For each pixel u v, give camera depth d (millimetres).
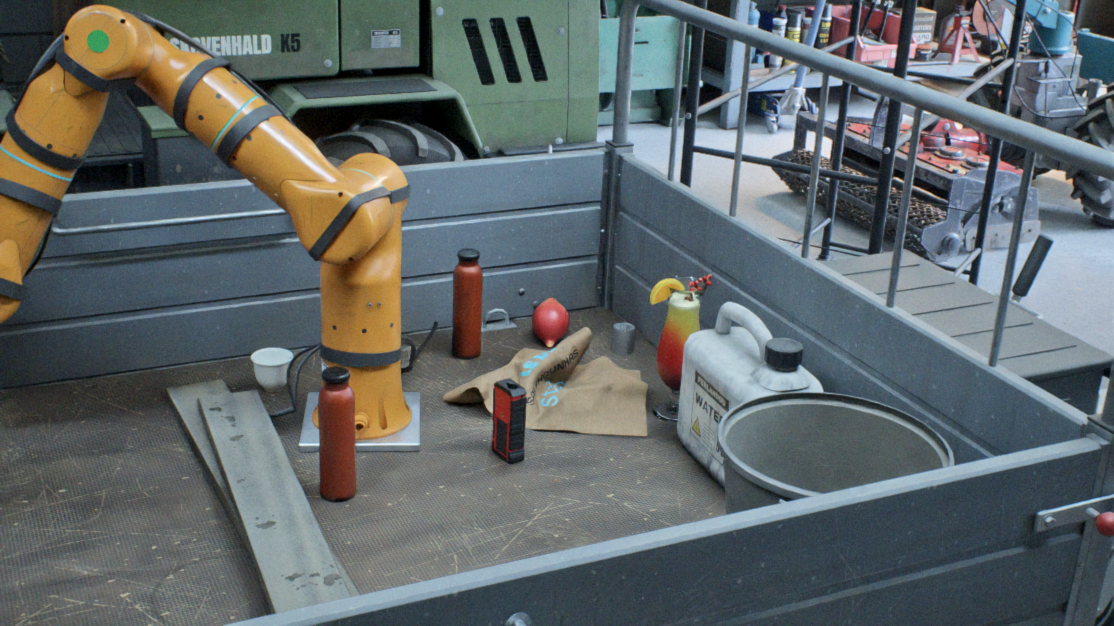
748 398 1970
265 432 2085
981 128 1704
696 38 3146
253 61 3700
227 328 2406
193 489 2005
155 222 2240
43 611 1716
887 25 6562
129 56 1861
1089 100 5090
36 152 1873
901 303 2283
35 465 2050
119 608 1728
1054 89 5086
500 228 2567
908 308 2255
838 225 5021
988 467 1500
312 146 1981
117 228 2216
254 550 1784
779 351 1957
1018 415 1713
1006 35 6721
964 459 1816
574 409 2257
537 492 2041
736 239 2260
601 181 2624
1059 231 5069
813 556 1426
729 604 1399
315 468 2078
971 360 1780
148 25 1973
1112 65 5174
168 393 2244
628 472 2110
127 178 3771
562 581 1292
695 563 1357
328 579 1729
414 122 3883
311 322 2471
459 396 2278
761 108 6312
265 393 2306
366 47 3825
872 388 1977
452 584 1246
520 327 2615
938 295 2325
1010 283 1710
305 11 3711
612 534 1941
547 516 1979
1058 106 5129
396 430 2163
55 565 1810
